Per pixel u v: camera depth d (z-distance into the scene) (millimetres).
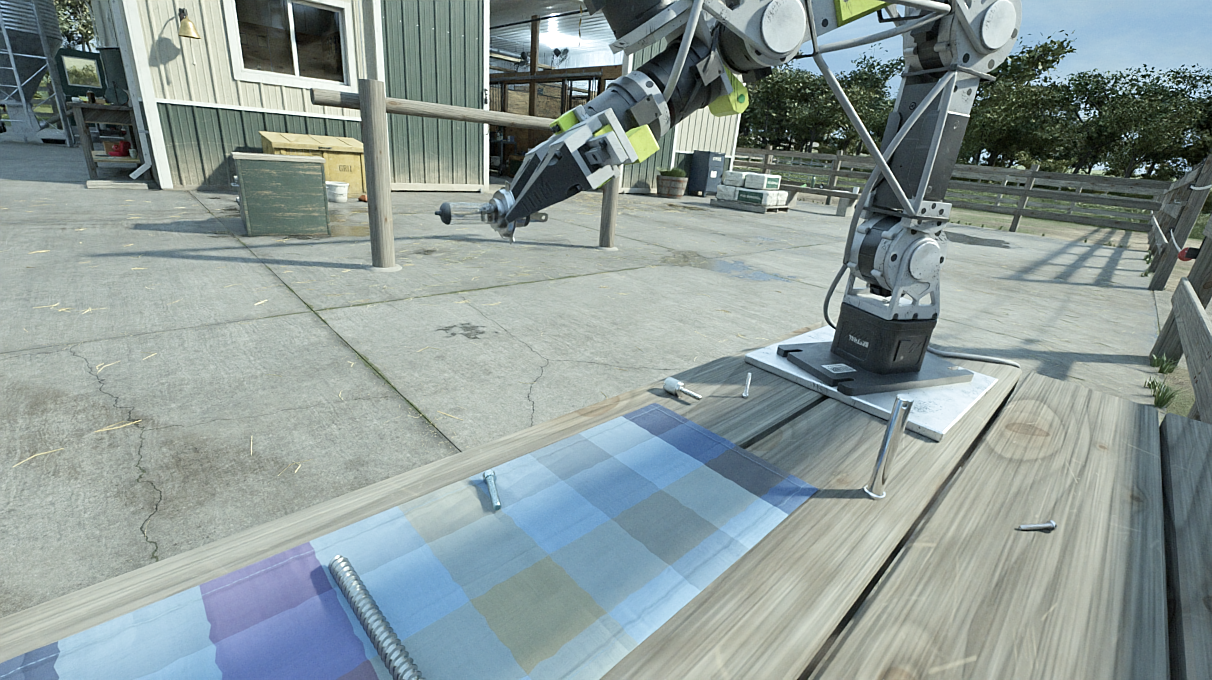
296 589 272
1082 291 4758
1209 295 2675
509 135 13294
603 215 4480
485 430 1577
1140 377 2587
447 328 2375
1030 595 316
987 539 363
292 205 3927
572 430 454
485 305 2750
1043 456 483
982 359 727
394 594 275
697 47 412
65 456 1279
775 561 325
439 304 2697
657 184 10638
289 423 1515
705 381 579
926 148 510
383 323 2363
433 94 7310
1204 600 323
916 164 521
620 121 402
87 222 3810
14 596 905
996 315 3561
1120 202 9269
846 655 266
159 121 5456
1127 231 14198
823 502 387
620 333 2520
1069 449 501
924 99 479
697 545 331
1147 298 4729
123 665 226
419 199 6803
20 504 1113
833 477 420
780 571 318
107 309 2225
